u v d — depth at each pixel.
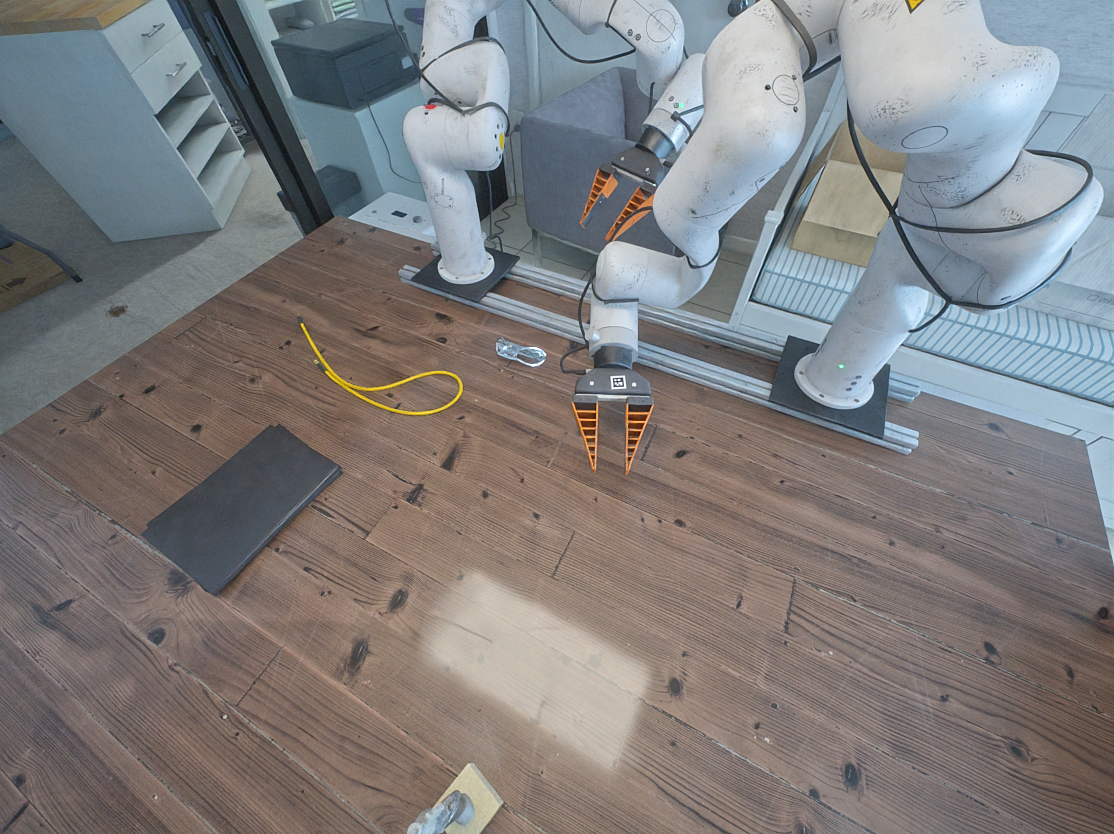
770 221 1.185
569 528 0.657
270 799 0.477
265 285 1.033
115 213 2.377
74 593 0.614
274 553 0.643
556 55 2.061
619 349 0.646
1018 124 0.328
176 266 2.332
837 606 0.584
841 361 0.688
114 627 0.586
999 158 0.378
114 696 0.538
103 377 0.863
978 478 0.693
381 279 1.038
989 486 0.685
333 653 0.562
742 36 0.378
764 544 0.636
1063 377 1.155
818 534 0.644
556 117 1.665
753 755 0.492
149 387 0.845
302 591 0.609
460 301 0.977
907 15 0.312
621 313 0.662
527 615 0.585
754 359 0.858
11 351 1.961
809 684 0.532
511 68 2.203
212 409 0.809
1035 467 0.703
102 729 0.518
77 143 2.117
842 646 0.555
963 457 0.717
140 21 2.095
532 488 0.698
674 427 0.764
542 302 0.975
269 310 0.977
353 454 0.744
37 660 0.564
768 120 0.362
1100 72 1.353
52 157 2.139
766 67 0.365
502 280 1.026
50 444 0.769
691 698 0.525
